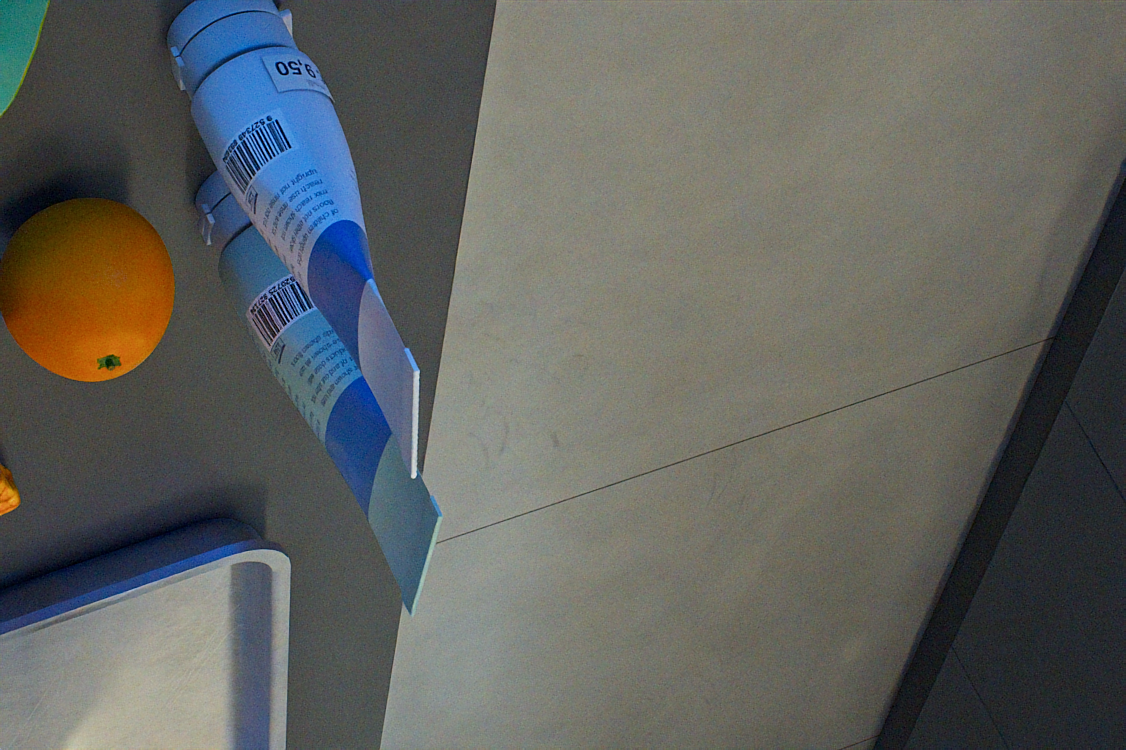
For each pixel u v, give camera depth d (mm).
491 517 3106
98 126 909
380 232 1017
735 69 2625
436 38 943
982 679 3608
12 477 1034
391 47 937
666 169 2709
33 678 1157
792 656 3723
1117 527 3202
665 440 3127
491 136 2555
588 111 2584
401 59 944
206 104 869
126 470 1072
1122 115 2971
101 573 1101
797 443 3258
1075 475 3252
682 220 2791
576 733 3641
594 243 2760
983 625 3562
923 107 2805
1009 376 3339
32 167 912
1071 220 3104
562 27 2471
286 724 1288
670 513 3268
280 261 931
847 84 2719
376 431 903
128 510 1095
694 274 2879
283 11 889
